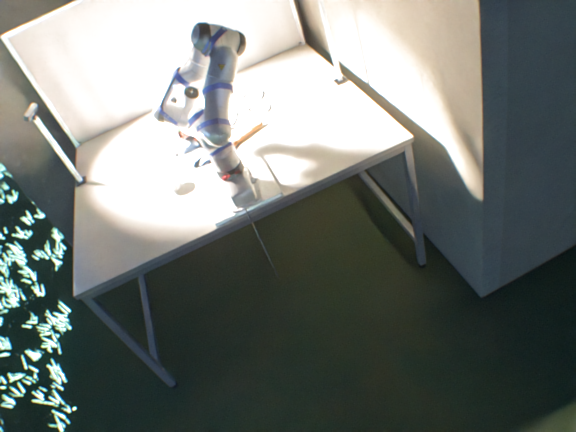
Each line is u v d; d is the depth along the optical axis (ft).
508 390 6.551
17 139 9.332
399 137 6.565
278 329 8.457
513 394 6.489
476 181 6.088
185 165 7.559
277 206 6.470
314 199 10.620
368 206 9.986
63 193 10.419
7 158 9.481
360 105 7.404
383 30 6.596
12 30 7.662
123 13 8.154
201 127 5.740
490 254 7.010
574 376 6.386
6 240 13.176
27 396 8.936
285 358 8.000
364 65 7.926
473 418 6.430
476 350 7.122
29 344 9.943
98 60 8.506
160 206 7.021
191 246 6.382
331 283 8.846
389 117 6.964
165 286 10.024
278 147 7.220
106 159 8.547
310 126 7.378
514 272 7.610
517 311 7.362
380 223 9.551
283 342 8.236
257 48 9.397
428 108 6.436
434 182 7.430
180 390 8.119
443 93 5.844
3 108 8.871
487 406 6.486
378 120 6.987
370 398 7.087
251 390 7.749
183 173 7.466
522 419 6.213
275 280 9.284
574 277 7.458
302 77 8.590
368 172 10.765
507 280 7.681
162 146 8.269
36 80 8.314
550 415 6.130
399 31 6.158
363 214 9.863
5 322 10.679
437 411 6.653
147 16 8.334
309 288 8.910
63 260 11.701
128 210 7.191
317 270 9.162
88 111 9.002
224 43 5.602
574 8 4.776
